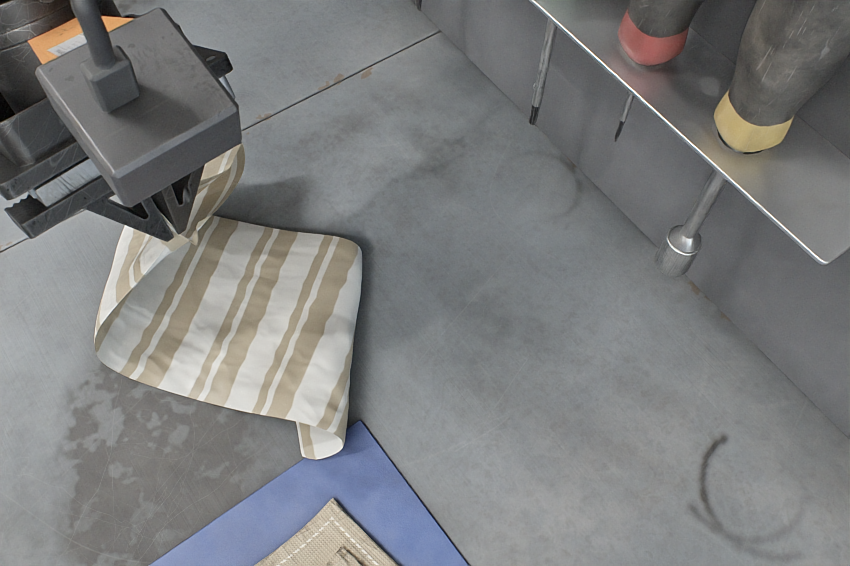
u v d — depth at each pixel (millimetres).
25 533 393
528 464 413
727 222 393
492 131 522
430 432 421
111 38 233
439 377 436
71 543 390
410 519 396
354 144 515
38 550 389
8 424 420
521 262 473
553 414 426
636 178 438
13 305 455
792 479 410
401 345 445
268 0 580
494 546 392
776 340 408
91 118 224
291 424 422
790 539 396
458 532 395
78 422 421
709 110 325
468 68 549
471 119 527
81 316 452
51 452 413
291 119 525
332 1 580
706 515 401
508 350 444
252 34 563
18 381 432
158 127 227
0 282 462
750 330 422
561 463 413
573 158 481
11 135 298
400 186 499
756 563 390
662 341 448
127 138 224
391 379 435
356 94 536
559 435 421
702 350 446
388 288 463
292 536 391
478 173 505
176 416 423
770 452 417
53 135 307
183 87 232
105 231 480
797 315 385
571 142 474
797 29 254
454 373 437
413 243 478
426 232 482
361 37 562
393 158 510
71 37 262
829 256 291
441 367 439
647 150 417
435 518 399
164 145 226
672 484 408
